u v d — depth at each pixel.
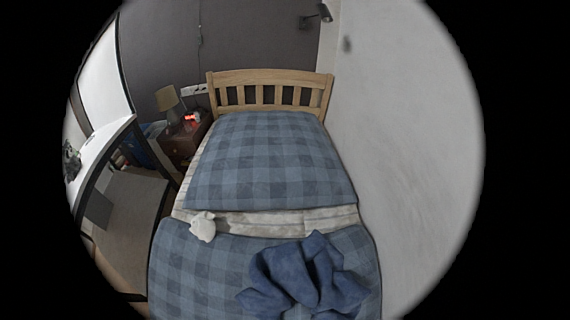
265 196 0.429
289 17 0.541
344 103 0.742
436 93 0.127
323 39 0.645
